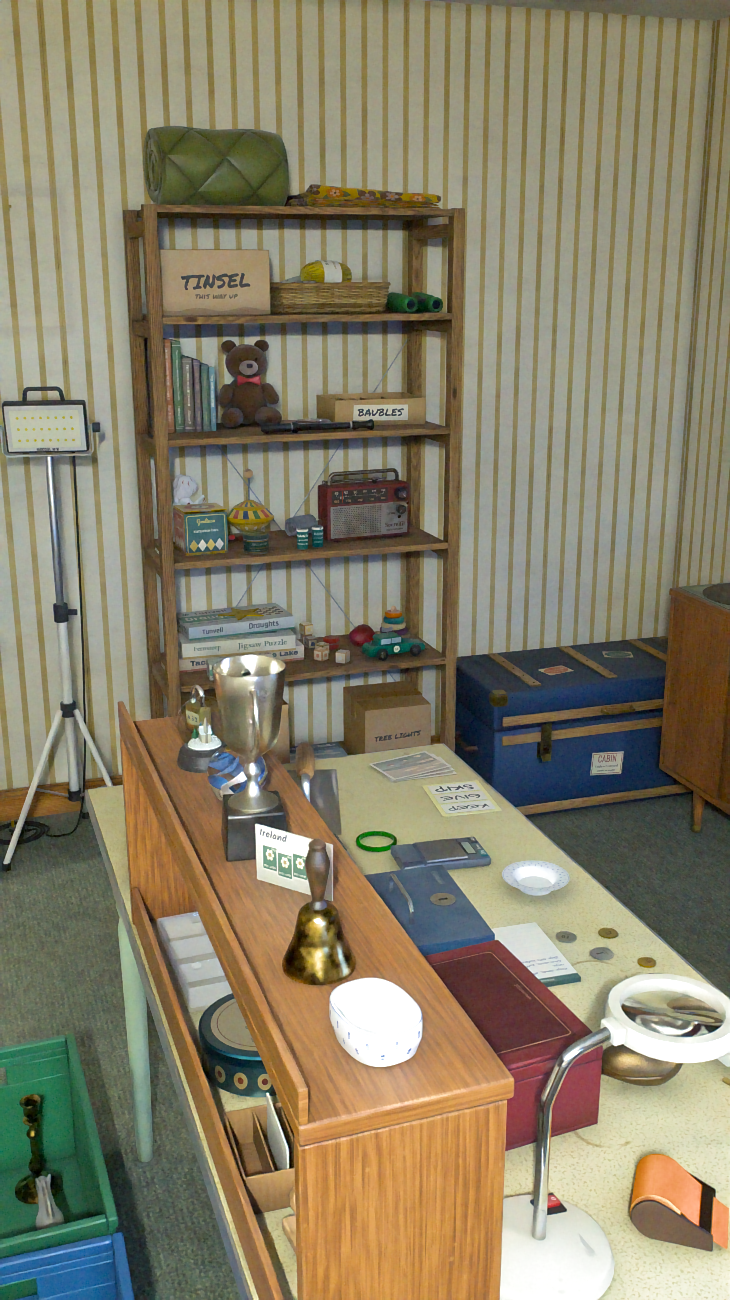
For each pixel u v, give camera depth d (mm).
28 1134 2254
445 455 3654
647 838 3735
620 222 3999
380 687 4070
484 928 1567
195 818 1381
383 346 3857
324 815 2101
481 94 3740
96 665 3842
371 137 3670
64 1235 1849
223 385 3608
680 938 3174
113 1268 1840
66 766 3900
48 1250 1808
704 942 3155
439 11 3633
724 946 3136
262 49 3504
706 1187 1218
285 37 3515
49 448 3322
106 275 3536
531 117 3809
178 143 3216
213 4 3431
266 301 3385
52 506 3370
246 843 1277
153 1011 1574
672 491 4339
